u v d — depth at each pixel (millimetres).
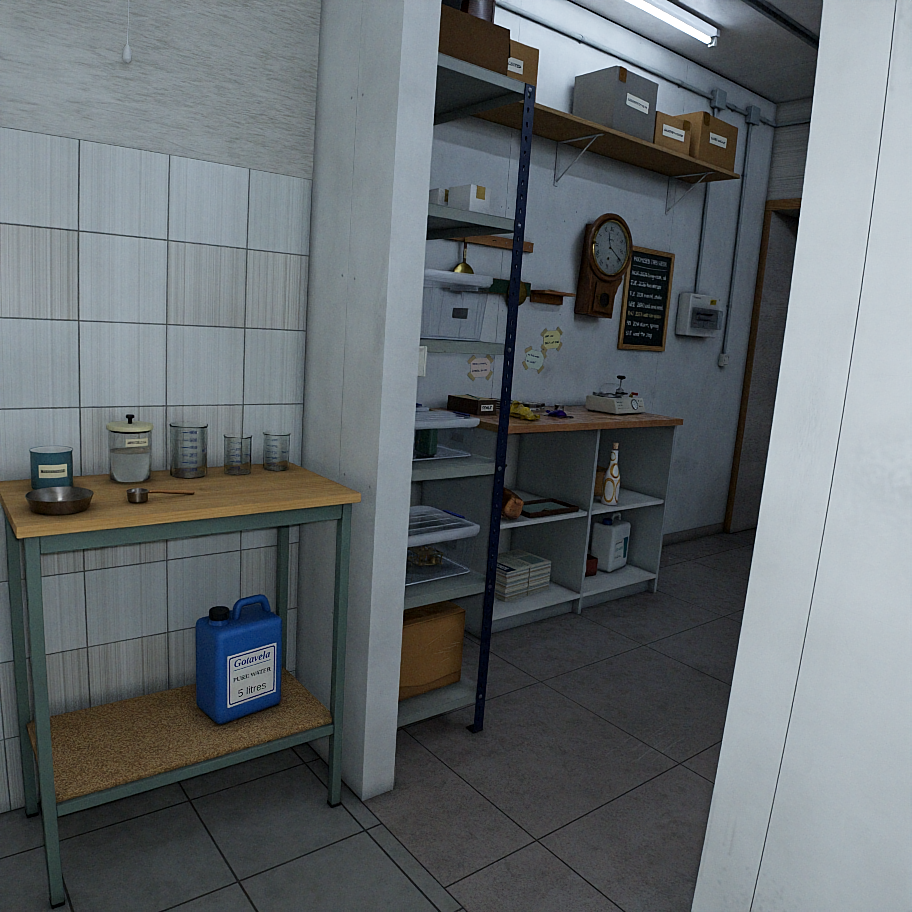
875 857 845
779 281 4615
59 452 1504
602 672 2694
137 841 1649
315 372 1934
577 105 3259
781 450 923
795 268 894
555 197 3365
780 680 938
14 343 1541
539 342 3471
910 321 791
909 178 781
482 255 3166
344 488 1730
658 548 3543
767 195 4441
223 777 1918
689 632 3116
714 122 3549
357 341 1752
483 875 1633
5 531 1571
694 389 4325
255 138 1783
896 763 823
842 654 872
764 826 963
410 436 1751
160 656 1874
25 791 1671
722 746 1012
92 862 1568
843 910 877
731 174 3681
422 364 1755
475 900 1556
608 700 2486
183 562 1868
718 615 3333
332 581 1922
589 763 2106
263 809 1804
